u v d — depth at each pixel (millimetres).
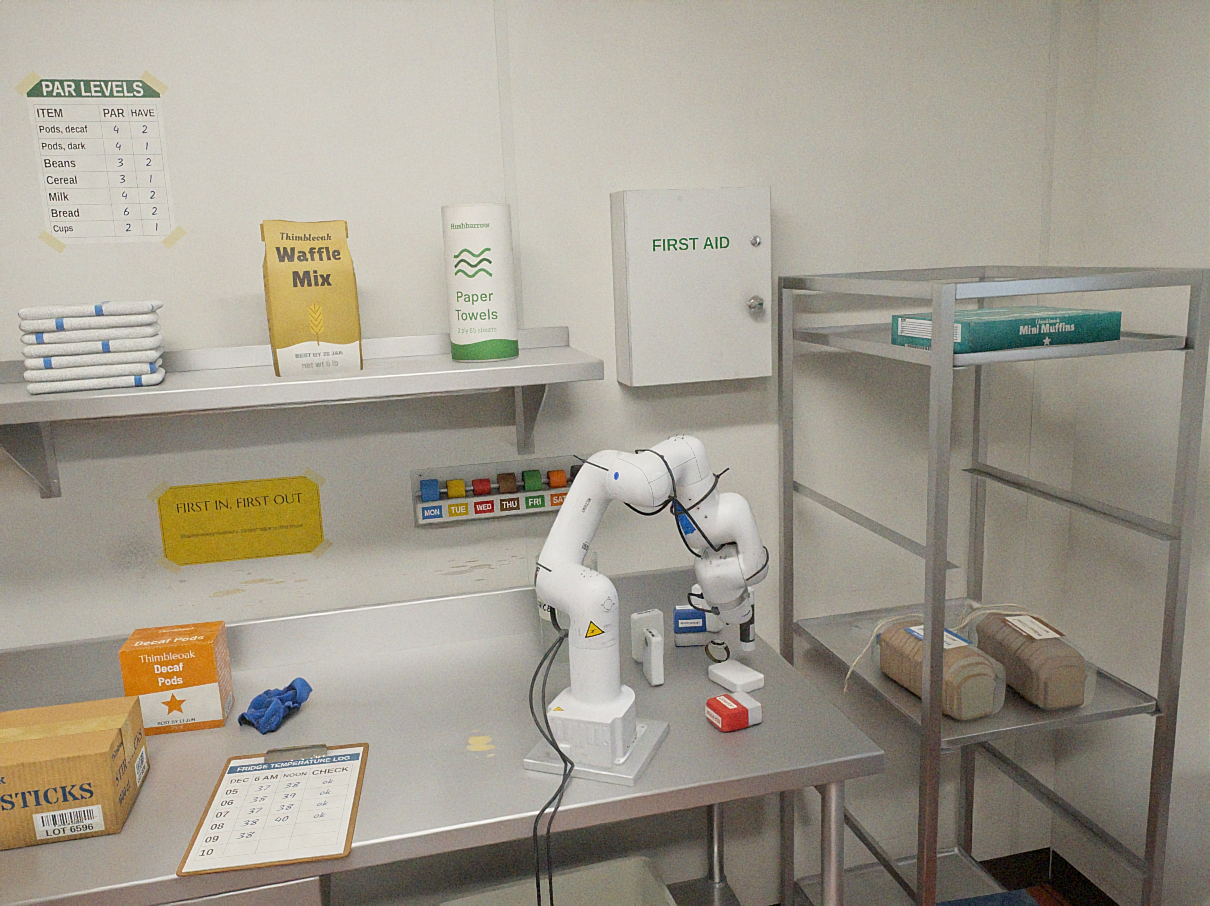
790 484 2129
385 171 1881
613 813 1462
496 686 1849
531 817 1430
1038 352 1564
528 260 1979
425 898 2194
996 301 2253
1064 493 1960
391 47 1842
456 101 1888
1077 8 2162
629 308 1927
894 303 2192
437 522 1975
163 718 1711
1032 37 2150
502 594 2069
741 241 1954
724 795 1502
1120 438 2230
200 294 1844
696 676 1854
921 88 2110
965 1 2097
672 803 1483
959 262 2212
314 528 1976
